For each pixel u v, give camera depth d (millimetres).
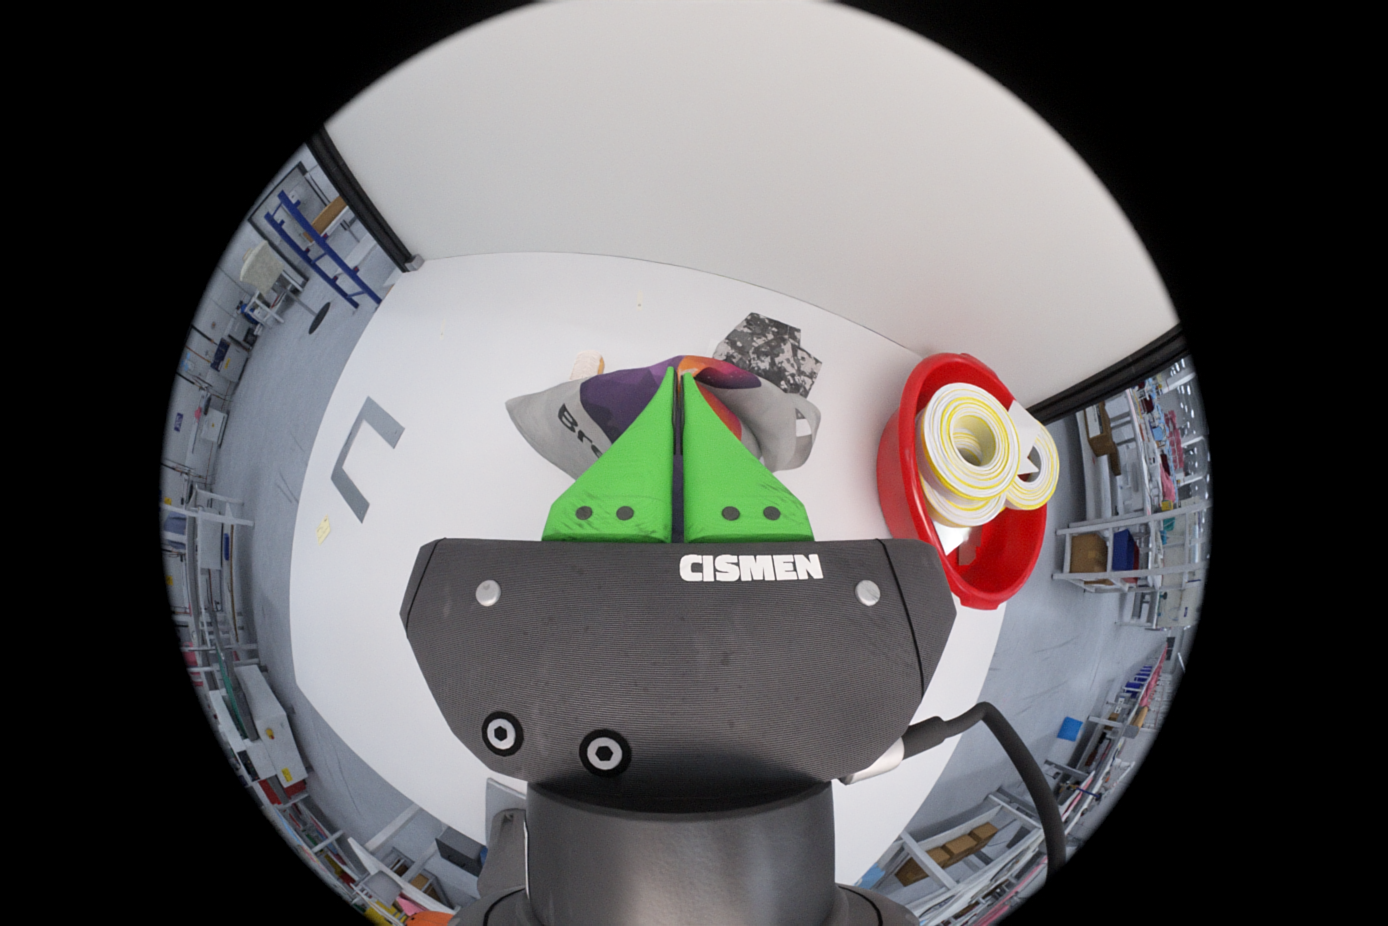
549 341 485
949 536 449
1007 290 254
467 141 201
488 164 269
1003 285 252
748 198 331
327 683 363
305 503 423
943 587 61
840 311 501
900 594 59
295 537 409
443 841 575
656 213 396
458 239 462
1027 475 375
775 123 190
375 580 415
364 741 350
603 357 482
